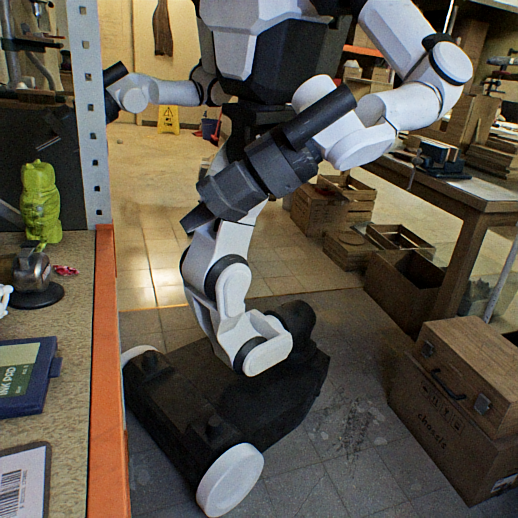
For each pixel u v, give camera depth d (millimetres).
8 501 329
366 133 533
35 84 2727
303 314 1464
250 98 944
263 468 1267
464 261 1644
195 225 588
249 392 1318
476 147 1968
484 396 1163
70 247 733
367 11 714
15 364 442
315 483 1245
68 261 688
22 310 555
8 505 326
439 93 651
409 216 3814
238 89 939
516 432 1190
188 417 1170
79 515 330
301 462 1304
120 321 1826
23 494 335
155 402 1203
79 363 481
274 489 1210
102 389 449
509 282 2774
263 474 1249
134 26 5441
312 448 1357
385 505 1211
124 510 337
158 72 5805
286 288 2292
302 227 3083
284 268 2511
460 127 2214
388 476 1301
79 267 675
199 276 1049
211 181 530
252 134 995
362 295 2337
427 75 662
